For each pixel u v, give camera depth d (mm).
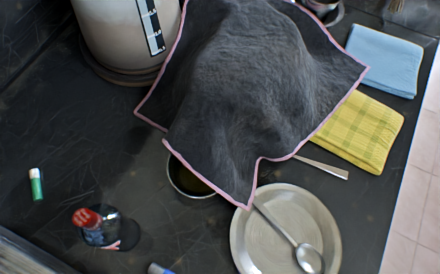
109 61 450
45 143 436
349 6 583
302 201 415
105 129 450
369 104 484
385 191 433
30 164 422
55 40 511
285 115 414
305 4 497
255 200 403
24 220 392
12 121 447
